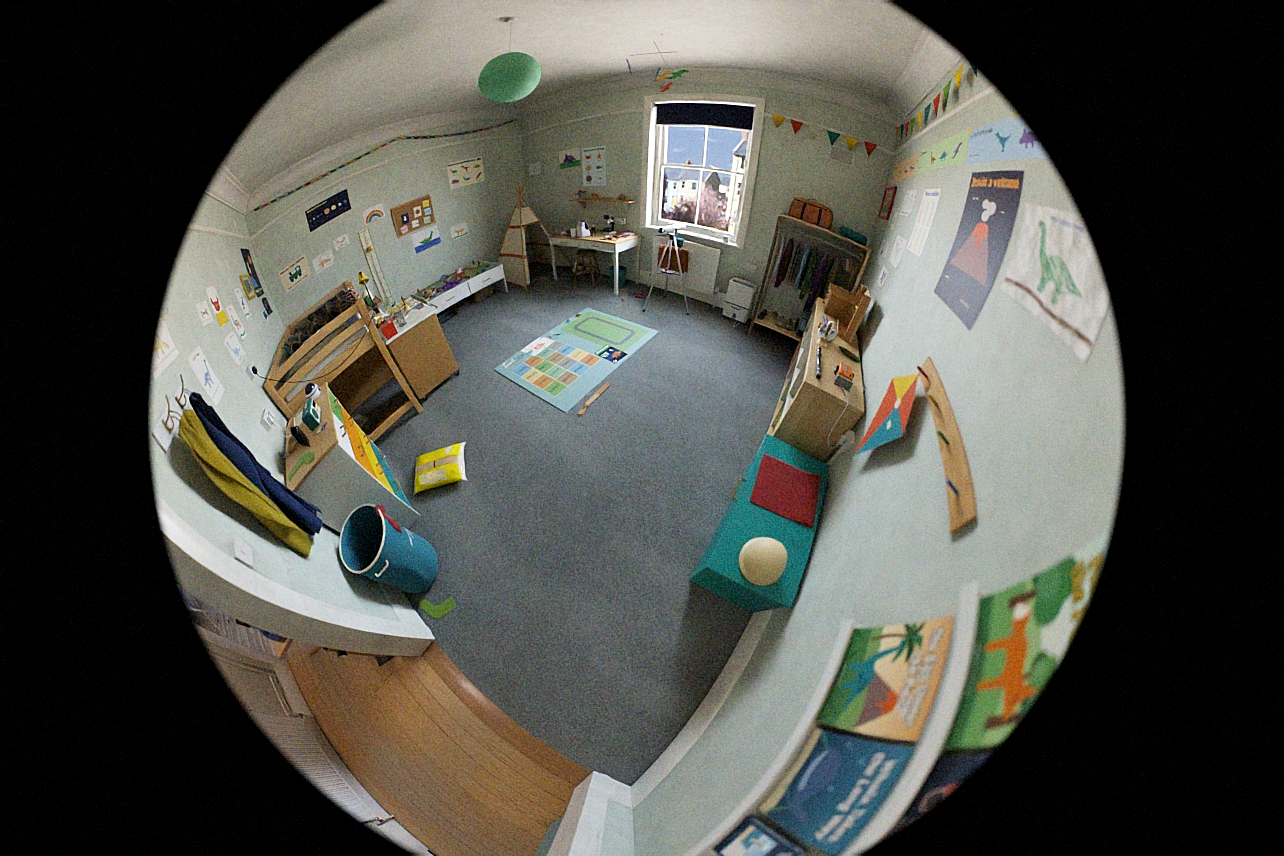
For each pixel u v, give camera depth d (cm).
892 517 58.6
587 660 103.1
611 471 176.3
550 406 211.5
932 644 18.9
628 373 238.5
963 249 38.2
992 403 28.2
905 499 55.8
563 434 194.3
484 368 242.2
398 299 271.7
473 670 89.9
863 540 68.7
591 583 130.5
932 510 41.6
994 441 25.6
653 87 161.2
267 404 67.1
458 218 284.2
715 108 161.9
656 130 213.5
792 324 278.7
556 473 173.8
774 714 45.8
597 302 327.5
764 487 120.7
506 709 78.5
